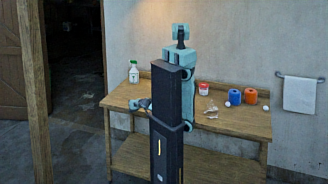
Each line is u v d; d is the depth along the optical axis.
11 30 3.384
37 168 1.882
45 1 7.441
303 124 2.397
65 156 2.921
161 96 1.672
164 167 1.707
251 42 2.448
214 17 2.534
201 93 2.495
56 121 3.558
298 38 2.300
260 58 2.441
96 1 7.528
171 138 1.629
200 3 2.562
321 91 2.300
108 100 2.435
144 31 2.826
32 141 1.856
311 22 2.244
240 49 2.494
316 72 2.291
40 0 3.482
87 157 2.901
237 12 2.450
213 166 2.498
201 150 2.708
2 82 3.499
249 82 2.512
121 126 3.132
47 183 1.915
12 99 3.547
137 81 2.752
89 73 5.047
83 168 2.749
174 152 1.645
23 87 3.499
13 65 3.462
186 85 1.799
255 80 2.489
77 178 2.624
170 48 1.761
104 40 3.027
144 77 2.868
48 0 7.540
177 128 1.625
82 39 7.213
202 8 2.562
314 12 2.224
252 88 2.470
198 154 2.654
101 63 5.526
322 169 2.398
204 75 2.663
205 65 2.642
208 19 2.558
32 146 1.864
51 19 7.221
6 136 3.269
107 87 3.116
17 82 3.497
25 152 2.991
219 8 2.504
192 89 1.788
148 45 2.835
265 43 2.405
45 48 3.600
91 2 7.933
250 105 2.318
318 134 2.364
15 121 3.572
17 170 2.736
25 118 3.573
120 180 2.592
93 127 3.419
